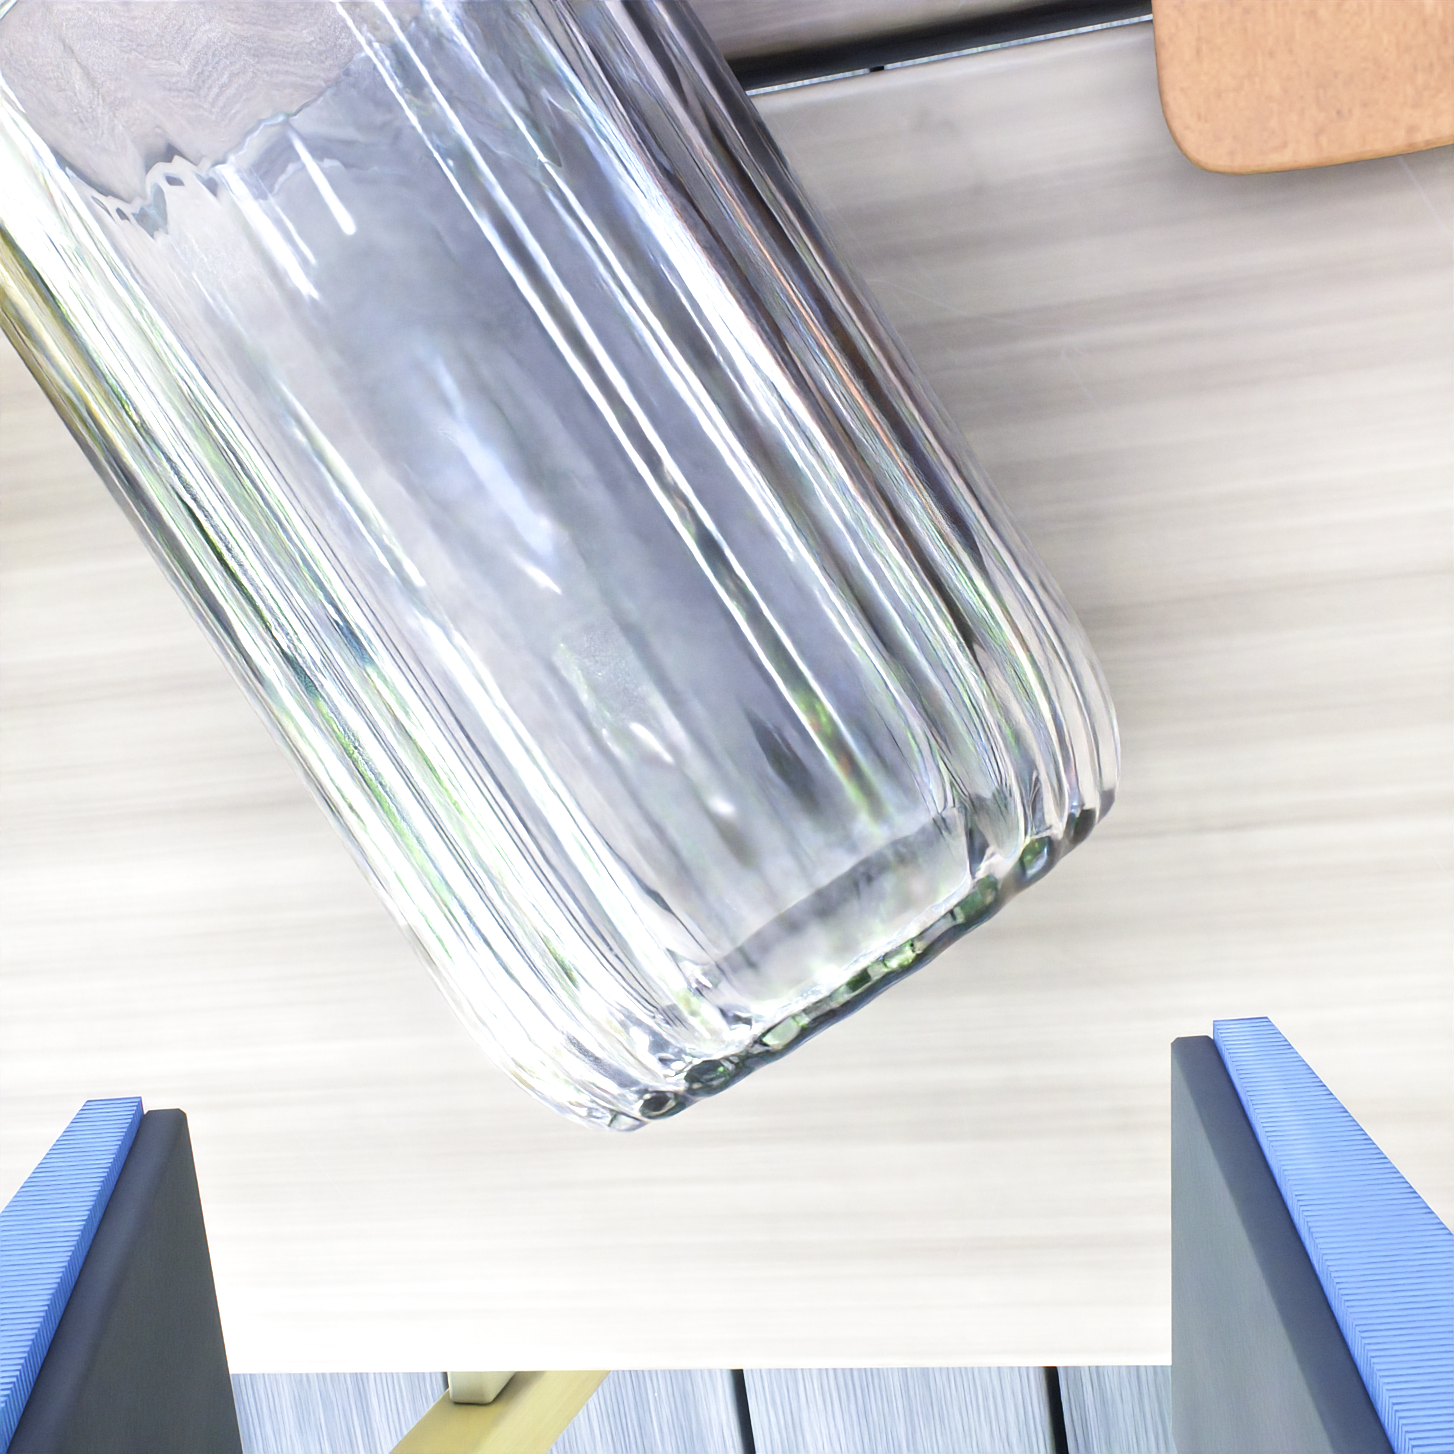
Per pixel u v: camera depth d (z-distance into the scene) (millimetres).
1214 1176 101
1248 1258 95
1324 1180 96
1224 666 229
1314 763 228
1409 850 227
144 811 268
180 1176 108
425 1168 265
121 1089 276
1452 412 219
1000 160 227
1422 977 229
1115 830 235
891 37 232
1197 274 223
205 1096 272
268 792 263
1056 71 224
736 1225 255
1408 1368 84
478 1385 911
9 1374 89
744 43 232
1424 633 223
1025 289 228
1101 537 230
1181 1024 237
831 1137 250
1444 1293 88
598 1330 262
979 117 227
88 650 266
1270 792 230
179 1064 273
